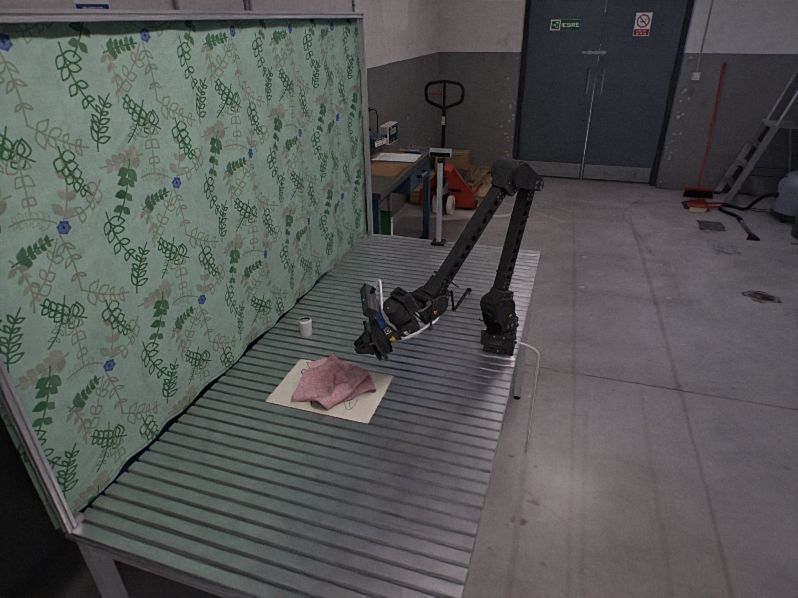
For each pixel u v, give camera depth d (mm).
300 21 1684
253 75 1476
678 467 2214
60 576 1814
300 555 1014
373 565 980
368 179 2363
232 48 1368
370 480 1166
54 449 1021
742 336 3106
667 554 1856
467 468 1201
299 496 1125
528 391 2682
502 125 5987
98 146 1029
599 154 5919
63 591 1766
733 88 5149
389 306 1286
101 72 1008
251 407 1393
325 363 1488
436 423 1322
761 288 3645
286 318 1799
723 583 1757
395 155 3646
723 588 1741
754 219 4872
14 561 1724
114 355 1136
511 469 2221
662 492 2099
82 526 1064
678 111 5384
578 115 5805
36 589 1773
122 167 1087
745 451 2288
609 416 2504
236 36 1380
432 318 1319
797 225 4420
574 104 5768
